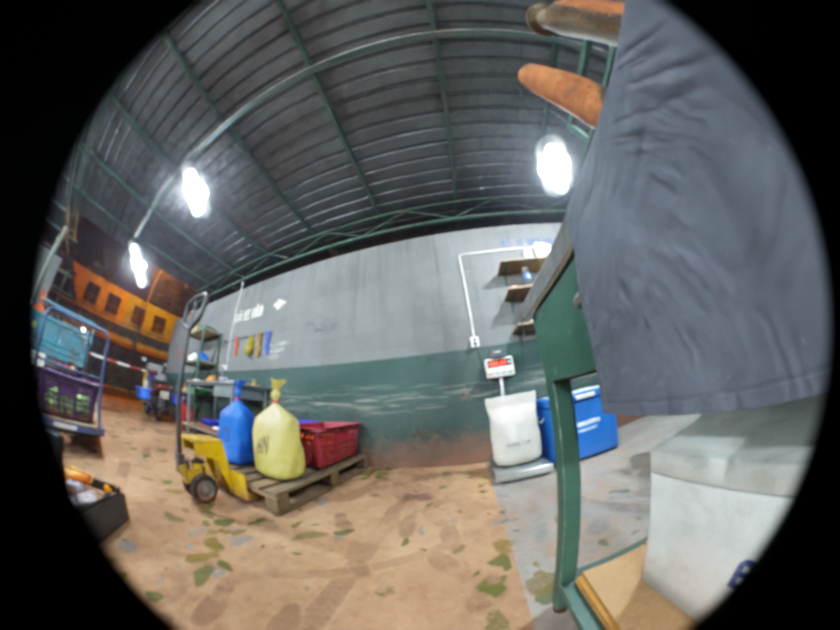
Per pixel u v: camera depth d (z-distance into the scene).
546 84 0.162
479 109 1.524
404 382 2.062
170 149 0.788
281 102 1.078
